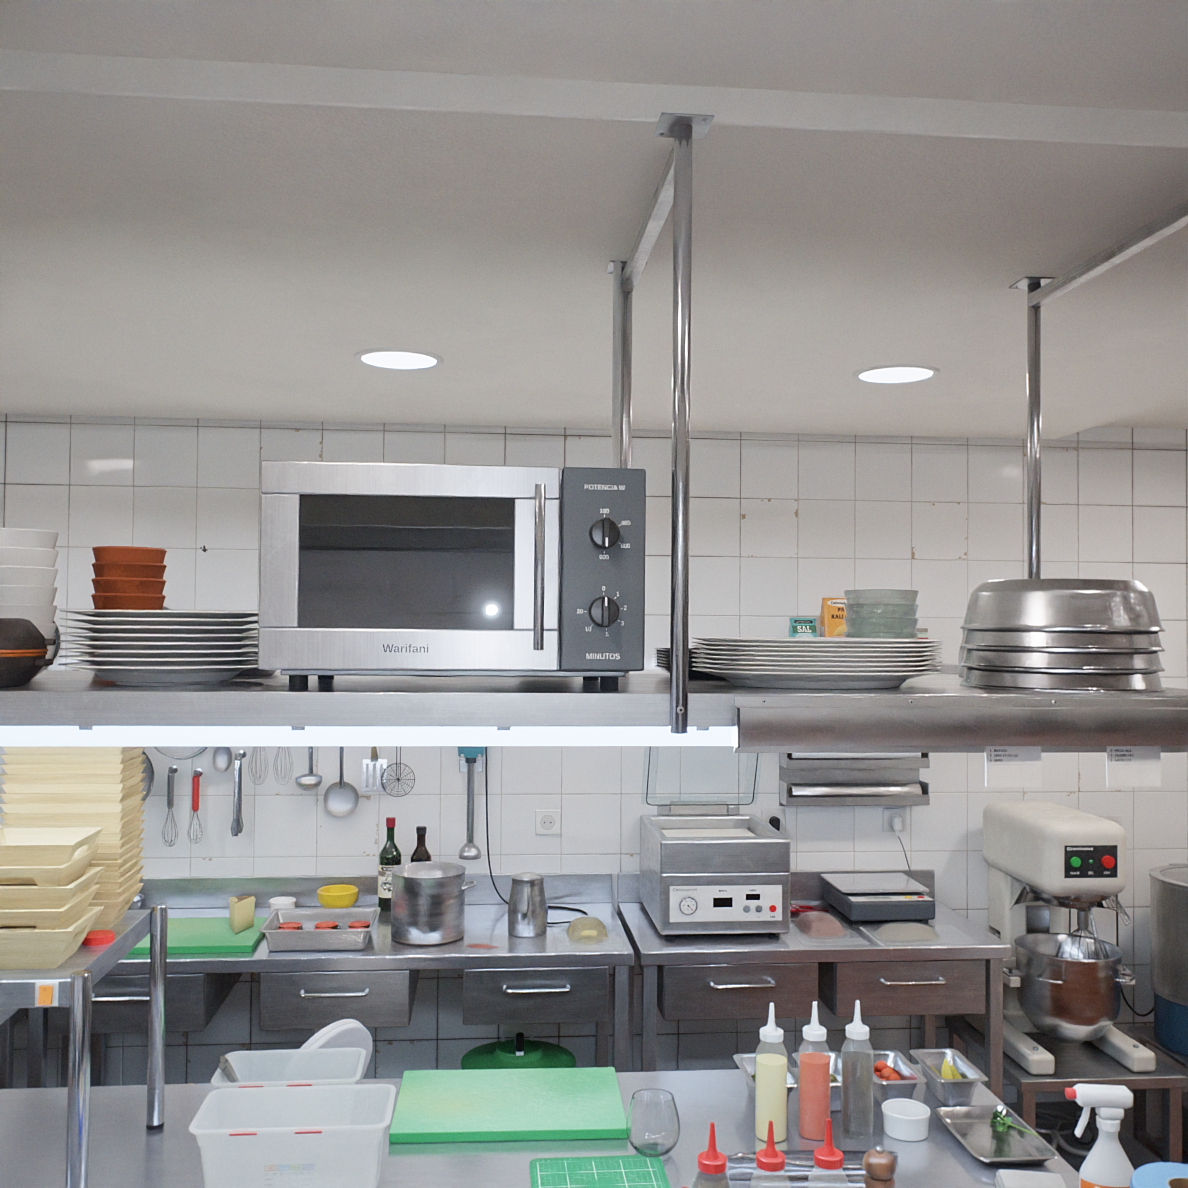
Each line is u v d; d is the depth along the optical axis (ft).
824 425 12.597
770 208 6.035
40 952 5.990
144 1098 7.666
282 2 4.370
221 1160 6.799
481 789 12.701
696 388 10.677
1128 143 5.196
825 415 11.994
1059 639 5.371
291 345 9.150
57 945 5.981
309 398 11.335
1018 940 12.181
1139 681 5.384
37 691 4.767
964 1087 7.601
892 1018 13.064
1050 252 6.702
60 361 9.799
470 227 6.369
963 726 5.003
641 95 4.993
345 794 12.462
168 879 12.309
